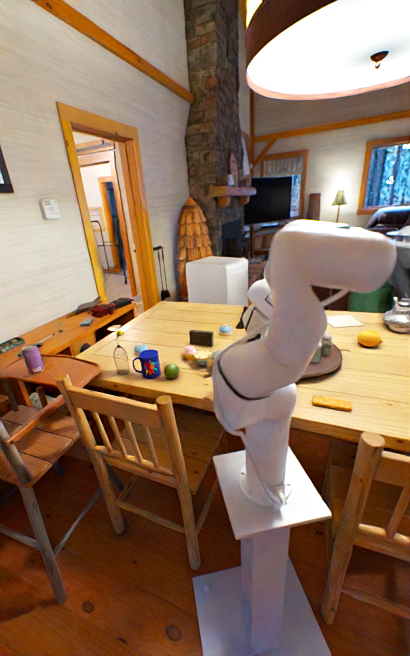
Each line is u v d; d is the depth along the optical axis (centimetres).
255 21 89.3
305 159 672.5
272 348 48.0
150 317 190.7
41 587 121.3
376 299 276.4
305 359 47.2
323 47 92.1
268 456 61.9
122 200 402.9
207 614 108.1
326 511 63.9
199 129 383.1
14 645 105.5
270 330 47.7
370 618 104.4
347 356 125.6
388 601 90.5
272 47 91.3
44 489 165.0
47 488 165.5
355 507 73.3
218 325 169.0
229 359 48.6
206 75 375.8
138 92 291.5
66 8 202.9
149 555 129.2
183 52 366.3
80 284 244.6
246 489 69.2
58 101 209.0
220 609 109.1
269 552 75.3
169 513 146.2
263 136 680.8
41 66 194.7
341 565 87.1
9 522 148.6
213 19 349.9
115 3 251.3
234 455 80.0
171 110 352.8
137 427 139.6
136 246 336.6
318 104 625.8
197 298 307.1
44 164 203.5
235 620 105.9
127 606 113.2
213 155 386.5
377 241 40.0
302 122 648.9
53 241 216.2
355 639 99.8
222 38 379.0
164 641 103.2
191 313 191.4
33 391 209.1
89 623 109.4
